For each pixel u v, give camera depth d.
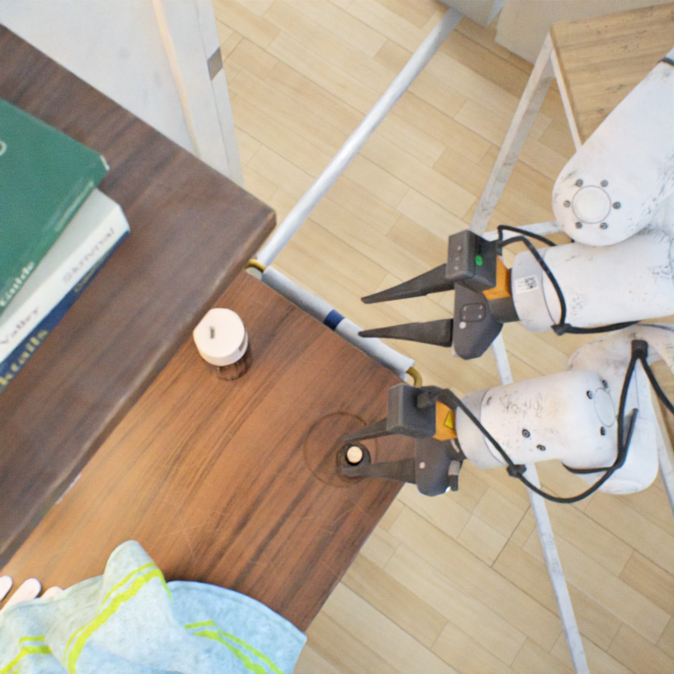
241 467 1.101
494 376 2.035
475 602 1.894
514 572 1.912
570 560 1.919
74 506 1.088
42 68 0.606
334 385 1.130
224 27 2.305
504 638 1.874
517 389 0.853
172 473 1.099
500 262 0.826
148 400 1.126
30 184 0.504
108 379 0.544
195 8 0.996
